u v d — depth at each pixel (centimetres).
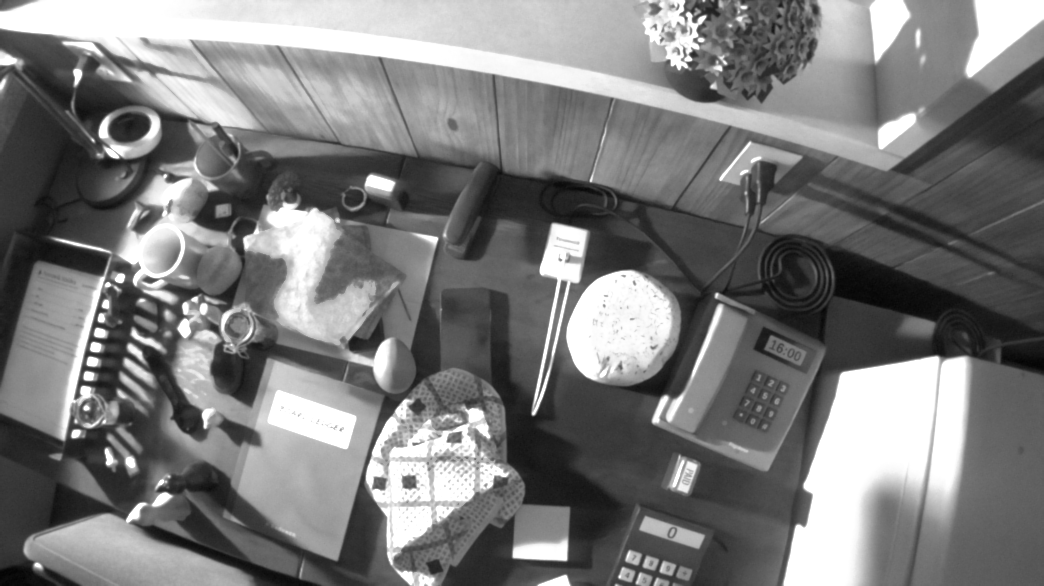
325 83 71.0
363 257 81.0
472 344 80.6
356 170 86.9
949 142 50.6
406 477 74.1
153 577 64.8
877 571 54.3
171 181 85.9
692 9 42.3
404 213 85.4
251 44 63.7
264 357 80.9
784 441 78.9
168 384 79.0
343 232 80.2
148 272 73.6
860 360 84.3
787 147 62.2
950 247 73.5
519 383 80.5
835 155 60.7
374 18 58.6
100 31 62.3
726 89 47.2
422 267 83.6
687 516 76.8
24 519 129.2
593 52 57.7
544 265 81.3
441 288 83.1
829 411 75.8
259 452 76.7
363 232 83.4
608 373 72.3
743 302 83.1
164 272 79.5
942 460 49.0
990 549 45.0
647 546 74.1
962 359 49.7
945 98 43.9
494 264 83.9
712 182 75.9
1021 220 59.4
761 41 41.9
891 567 52.1
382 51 60.5
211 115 87.4
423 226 85.0
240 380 78.2
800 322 82.5
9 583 134.1
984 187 55.9
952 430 48.6
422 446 74.5
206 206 85.7
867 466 62.7
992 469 46.6
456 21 58.4
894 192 64.2
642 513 74.3
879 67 56.9
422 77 65.6
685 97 56.7
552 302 82.8
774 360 75.2
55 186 86.6
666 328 72.8
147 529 78.2
